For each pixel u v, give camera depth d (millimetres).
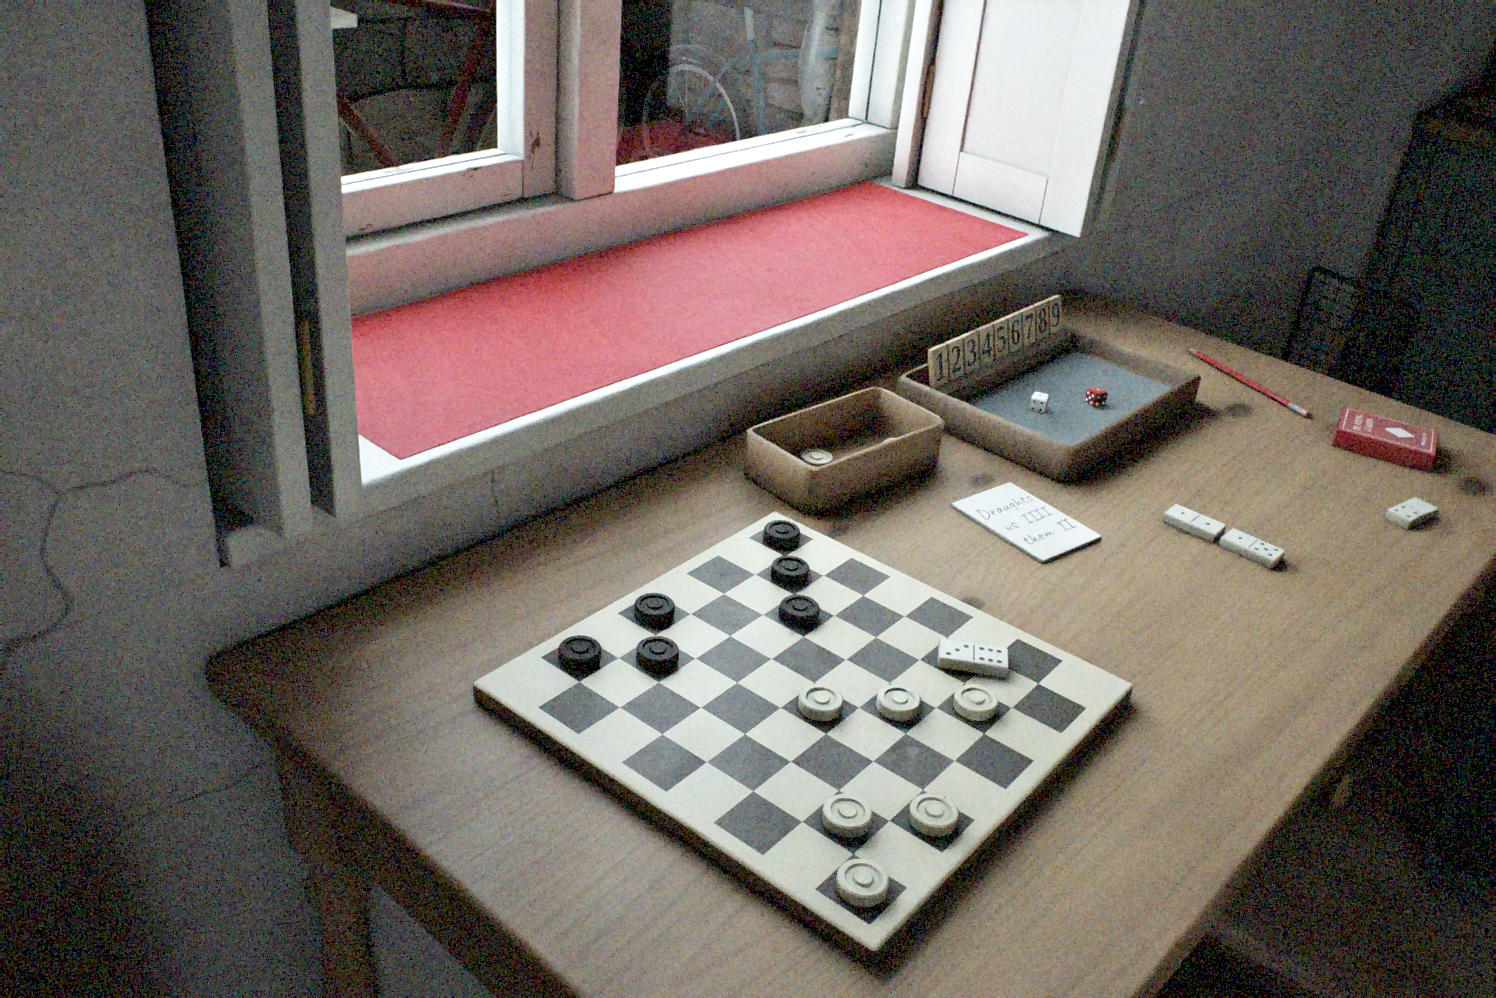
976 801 802
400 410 1014
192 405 804
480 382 1068
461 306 1199
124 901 915
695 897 736
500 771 810
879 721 860
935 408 1262
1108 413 1303
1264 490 1217
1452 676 2281
